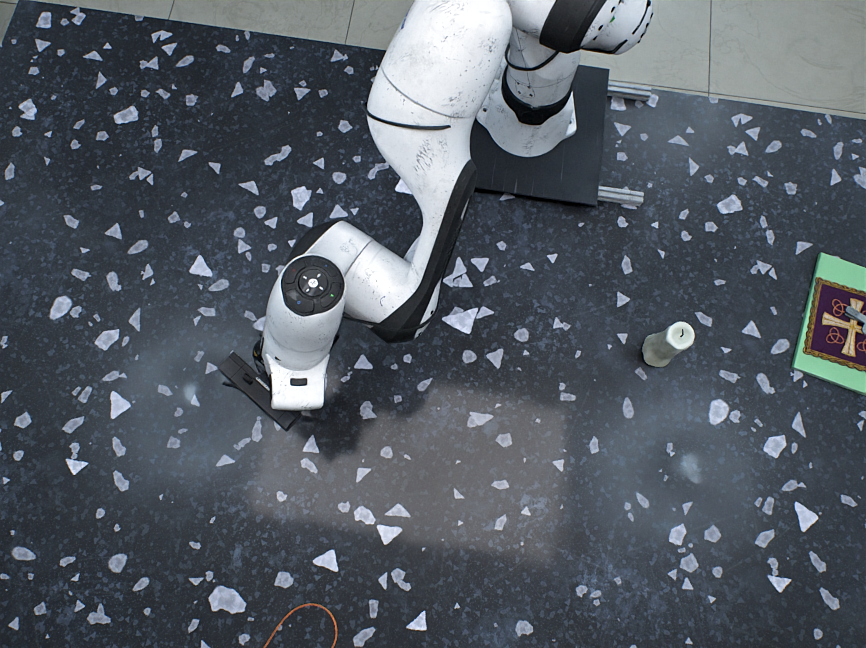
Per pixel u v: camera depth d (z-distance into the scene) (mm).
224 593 1085
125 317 1211
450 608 1083
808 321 1213
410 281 806
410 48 643
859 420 1174
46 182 1284
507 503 1129
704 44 2296
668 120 1336
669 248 1260
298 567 1097
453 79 644
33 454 1143
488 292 1232
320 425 1162
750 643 1073
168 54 1366
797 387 1189
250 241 1255
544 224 1270
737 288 1239
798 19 2329
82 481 1131
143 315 1213
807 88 2252
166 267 1239
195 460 1143
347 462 1145
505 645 1068
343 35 2290
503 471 1143
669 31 2309
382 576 1095
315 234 831
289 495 1129
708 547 1113
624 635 1074
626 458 1152
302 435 1156
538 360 1198
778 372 1196
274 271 1239
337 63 1364
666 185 1296
